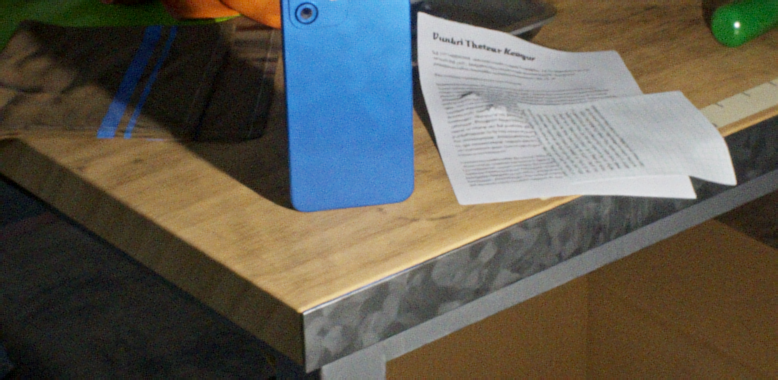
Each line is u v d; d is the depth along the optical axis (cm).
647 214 142.8
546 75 154.0
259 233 134.5
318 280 129.3
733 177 143.6
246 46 159.2
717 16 157.6
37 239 298.1
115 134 146.4
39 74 154.7
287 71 132.5
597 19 163.2
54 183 145.1
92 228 142.8
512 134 145.2
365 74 133.6
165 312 280.3
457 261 132.9
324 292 128.0
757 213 284.2
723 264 221.6
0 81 152.9
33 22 161.2
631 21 162.8
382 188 137.0
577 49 158.4
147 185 140.5
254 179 141.0
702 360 214.4
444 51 152.6
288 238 133.9
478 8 164.0
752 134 147.1
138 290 285.4
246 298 130.5
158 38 159.8
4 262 292.6
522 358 223.3
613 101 150.2
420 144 145.1
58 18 164.8
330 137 134.9
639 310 219.9
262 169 142.2
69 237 298.4
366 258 131.5
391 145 135.9
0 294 285.0
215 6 164.8
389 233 134.2
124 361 269.9
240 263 131.2
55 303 282.7
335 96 133.8
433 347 214.9
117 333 275.9
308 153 135.0
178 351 271.8
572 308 225.4
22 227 301.6
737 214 284.0
